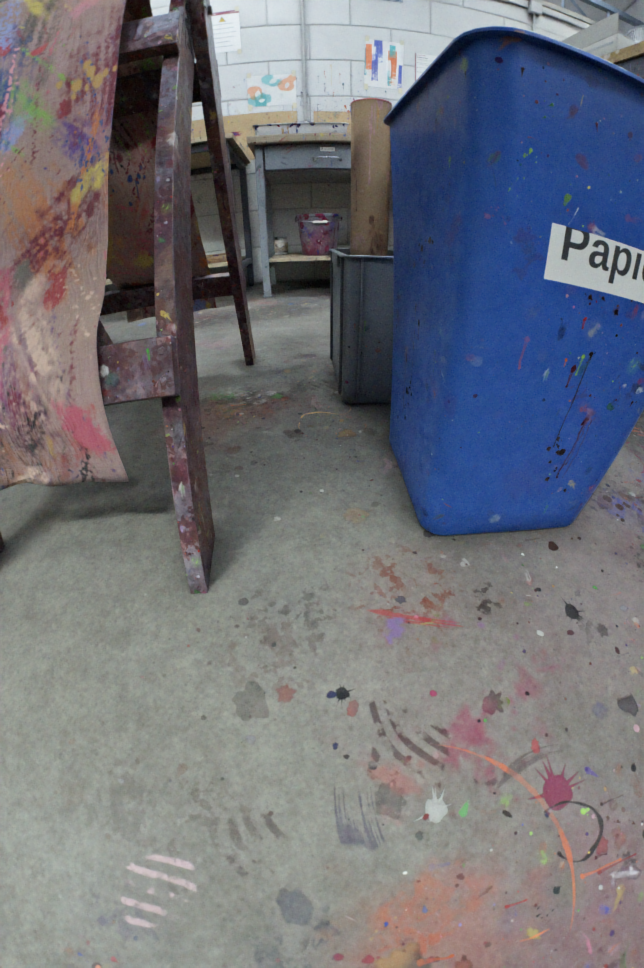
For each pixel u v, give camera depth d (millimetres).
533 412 317
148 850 196
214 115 367
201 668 326
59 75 205
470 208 208
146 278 726
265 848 205
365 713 290
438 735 269
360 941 148
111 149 429
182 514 370
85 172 271
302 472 562
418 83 199
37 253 289
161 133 262
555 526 445
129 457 614
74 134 253
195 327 1332
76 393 309
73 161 268
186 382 361
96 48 197
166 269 306
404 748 264
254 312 1482
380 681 313
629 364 272
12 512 507
